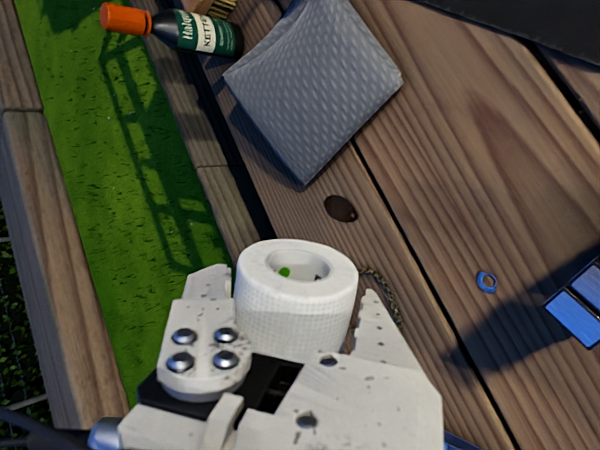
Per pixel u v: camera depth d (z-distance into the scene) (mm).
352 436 81
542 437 248
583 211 218
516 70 234
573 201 221
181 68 574
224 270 171
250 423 83
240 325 144
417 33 275
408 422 86
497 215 251
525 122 234
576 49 209
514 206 244
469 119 257
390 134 300
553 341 237
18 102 320
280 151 357
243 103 367
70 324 266
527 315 246
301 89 318
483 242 260
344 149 334
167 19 361
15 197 311
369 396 92
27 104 324
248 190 533
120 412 258
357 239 335
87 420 247
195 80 578
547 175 229
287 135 342
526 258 242
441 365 293
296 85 320
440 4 259
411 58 280
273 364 107
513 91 236
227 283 160
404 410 89
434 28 266
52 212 294
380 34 296
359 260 337
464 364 280
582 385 229
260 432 81
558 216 227
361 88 294
